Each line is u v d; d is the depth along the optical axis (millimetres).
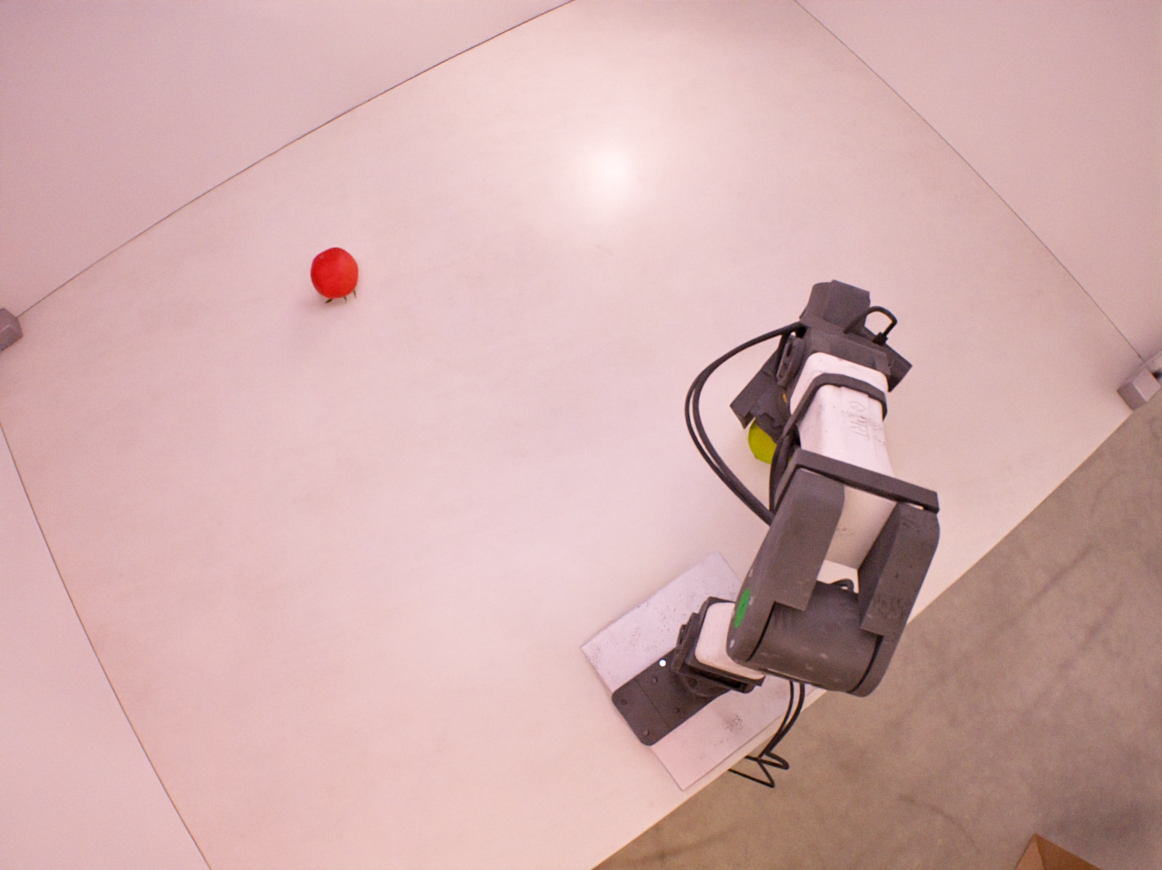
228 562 872
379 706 827
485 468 911
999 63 910
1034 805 1432
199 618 851
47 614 778
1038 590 1572
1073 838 1408
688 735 813
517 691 835
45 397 932
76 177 861
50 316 968
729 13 1144
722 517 897
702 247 1007
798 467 454
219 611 854
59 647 762
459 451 917
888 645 441
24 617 727
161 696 822
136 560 870
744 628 453
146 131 878
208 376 943
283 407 931
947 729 1484
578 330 967
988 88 951
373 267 991
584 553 882
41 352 951
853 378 565
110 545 874
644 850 1413
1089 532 1613
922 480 914
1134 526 1618
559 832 789
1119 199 870
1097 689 1505
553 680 839
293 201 1023
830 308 676
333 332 962
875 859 1405
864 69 1114
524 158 1047
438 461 913
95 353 951
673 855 1410
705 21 1136
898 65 1064
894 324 740
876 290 993
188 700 822
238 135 982
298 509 893
